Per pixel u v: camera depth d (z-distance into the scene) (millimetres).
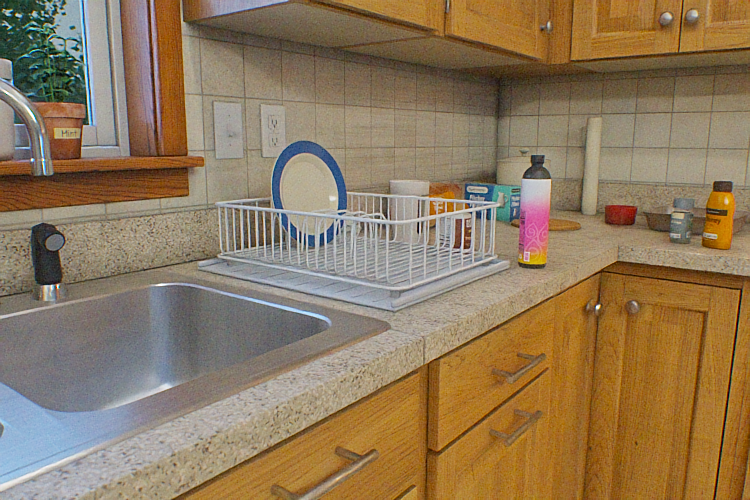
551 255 1245
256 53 1258
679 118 1809
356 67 1518
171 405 532
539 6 1603
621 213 1686
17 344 818
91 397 906
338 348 680
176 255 1147
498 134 2181
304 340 707
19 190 916
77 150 981
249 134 1270
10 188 905
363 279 1002
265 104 1290
